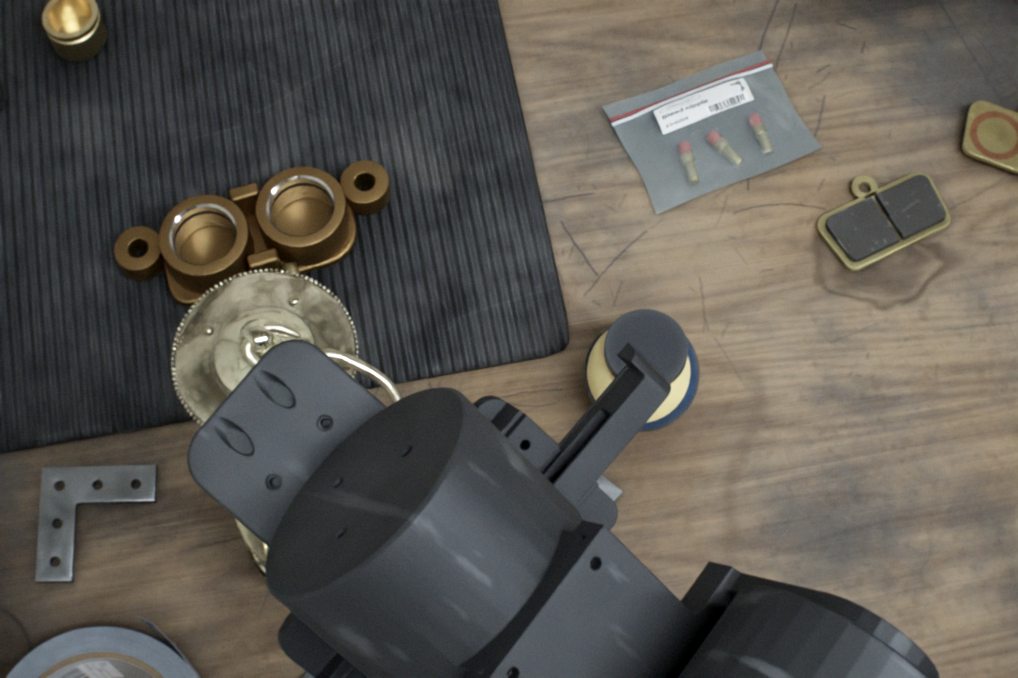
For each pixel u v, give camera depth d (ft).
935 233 2.953
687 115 3.009
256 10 3.136
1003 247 2.943
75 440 2.821
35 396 2.842
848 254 2.914
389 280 2.917
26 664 2.528
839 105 3.057
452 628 1.188
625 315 2.682
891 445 2.804
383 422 1.311
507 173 2.995
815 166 3.009
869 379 2.850
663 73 3.086
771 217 2.970
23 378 2.855
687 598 1.272
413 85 3.067
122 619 2.705
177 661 2.529
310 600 1.187
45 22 3.031
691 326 2.892
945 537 2.741
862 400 2.836
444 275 2.920
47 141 3.035
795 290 2.915
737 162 2.983
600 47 3.109
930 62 3.092
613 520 1.742
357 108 3.050
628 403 1.650
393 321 2.888
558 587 1.188
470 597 1.185
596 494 1.730
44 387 2.849
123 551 2.749
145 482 2.780
